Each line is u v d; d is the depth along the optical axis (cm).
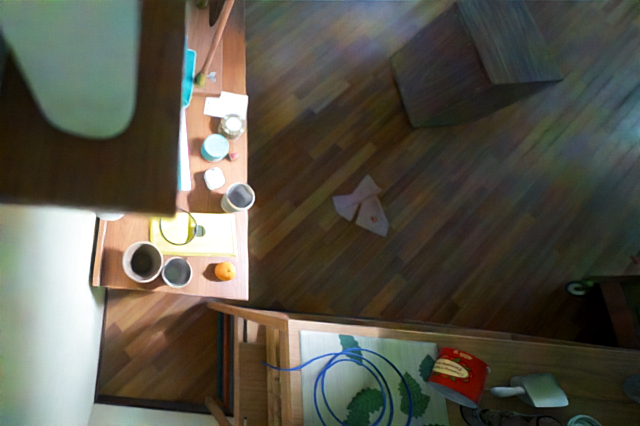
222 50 103.3
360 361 76.5
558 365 76.9
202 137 94.7
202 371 150.3
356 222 170.5
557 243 168.8
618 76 197.9
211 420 132.2
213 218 87.7
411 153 182.1
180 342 153.6
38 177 19.5
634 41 205.4
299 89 192.9
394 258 165.7
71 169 19.7
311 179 177.2
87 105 16.2
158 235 86.2
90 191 19.3
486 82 143.9
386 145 183.3
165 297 159.2
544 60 145.4
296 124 186.4
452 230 170.1
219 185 87.2
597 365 77.0
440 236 169.2
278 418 98.9
